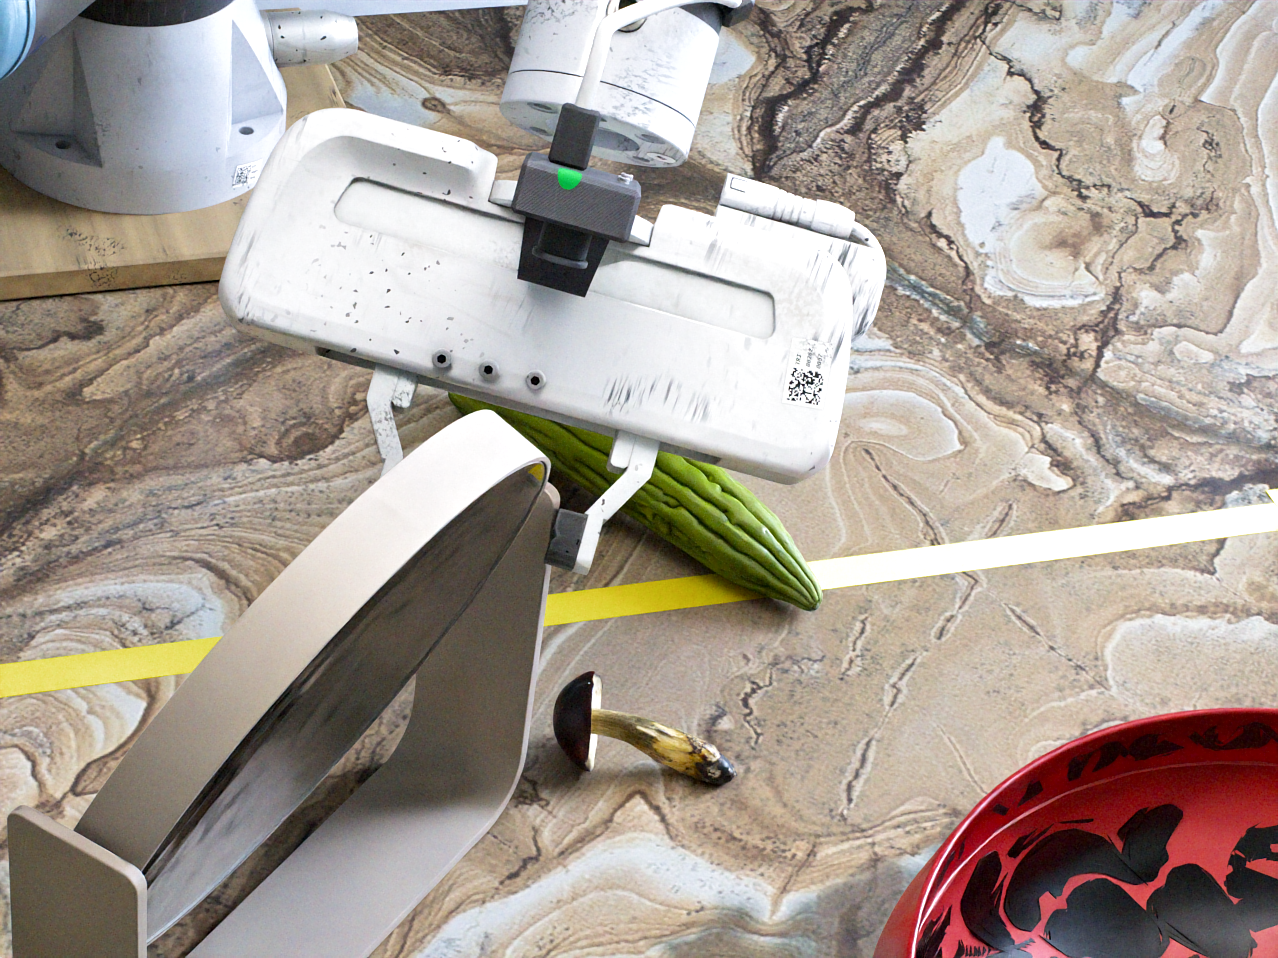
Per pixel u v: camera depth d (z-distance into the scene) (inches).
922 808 39.78
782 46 55.39
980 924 36.17
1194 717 36.68
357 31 53.96
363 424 44.90
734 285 35.61
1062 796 36.63
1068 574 44.08
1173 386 48.22
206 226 47.51
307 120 34.98
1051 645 42.75
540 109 35.69
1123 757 36.78
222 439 44.20
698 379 35.37
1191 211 52.51
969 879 35.83
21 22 40.58
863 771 40.21
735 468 36.22
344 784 38.84
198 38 46.60
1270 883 37.89
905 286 49.59
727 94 53.79
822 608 42.79
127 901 30.06
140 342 45.84
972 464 45.93
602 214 32.78
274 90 48.51
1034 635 42.88
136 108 46.60
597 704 39.86
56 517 42.36
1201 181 53.35
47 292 46.35
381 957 36.57
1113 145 53.98
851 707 41.19
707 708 40.82
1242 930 37.50
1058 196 52.39
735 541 42.25
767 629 42.28
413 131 34.96
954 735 40.99
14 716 39.11
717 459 36.24
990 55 56.05
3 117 47.54
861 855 38.94
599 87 35.03
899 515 44.71
